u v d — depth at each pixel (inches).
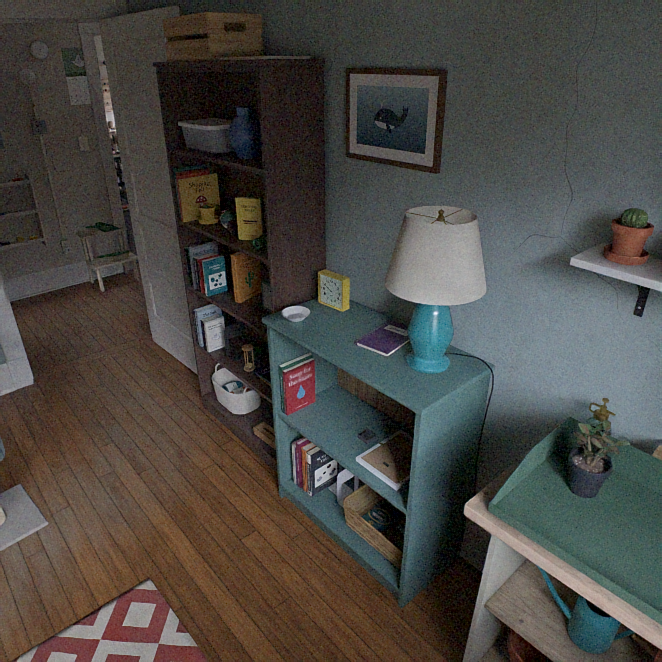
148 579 78.78
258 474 99.64
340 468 96.01
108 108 361.17
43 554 82.74
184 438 109.13
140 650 68.80
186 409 118.18
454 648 69.22
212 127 82.45
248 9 82.14
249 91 86.01
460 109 59.44
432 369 63.62
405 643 70.00
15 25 146.42
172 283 123.65
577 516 46.92
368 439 78.38
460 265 55.21
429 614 73.79
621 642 51.37
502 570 55.93
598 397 57.52
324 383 90.84
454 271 55.20
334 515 86.05
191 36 84.26
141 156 115.01
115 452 105.14
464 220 60.31
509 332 64.02
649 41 43.18
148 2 105.49
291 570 80.64
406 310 76.54
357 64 68.86
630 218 45.00
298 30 75.16
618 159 48.30
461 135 60.45
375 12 63.94
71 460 102.90
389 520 83.47
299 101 71.23
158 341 143.02
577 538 44.72
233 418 109.55
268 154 71.00
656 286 42.74
